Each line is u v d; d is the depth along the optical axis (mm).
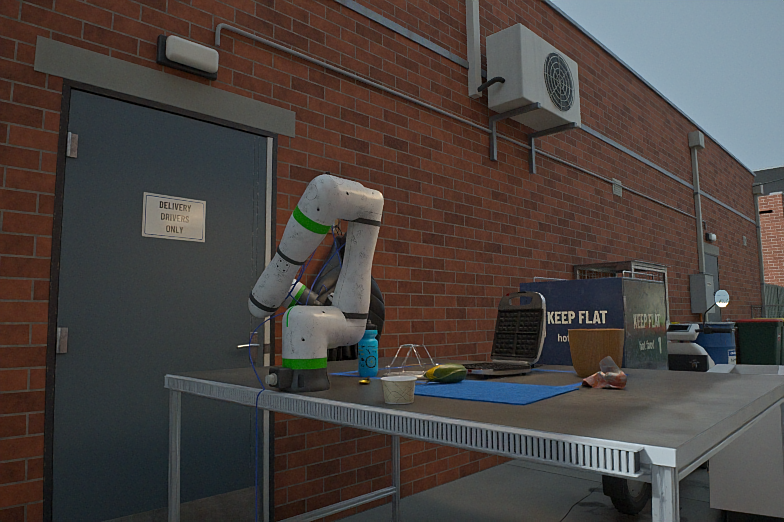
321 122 3185
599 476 3799
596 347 1830
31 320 2068
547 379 1844
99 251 2272
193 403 2513
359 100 3417
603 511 3102
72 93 2236
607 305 2464
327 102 3229
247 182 2810
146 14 2482
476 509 3191
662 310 2776
